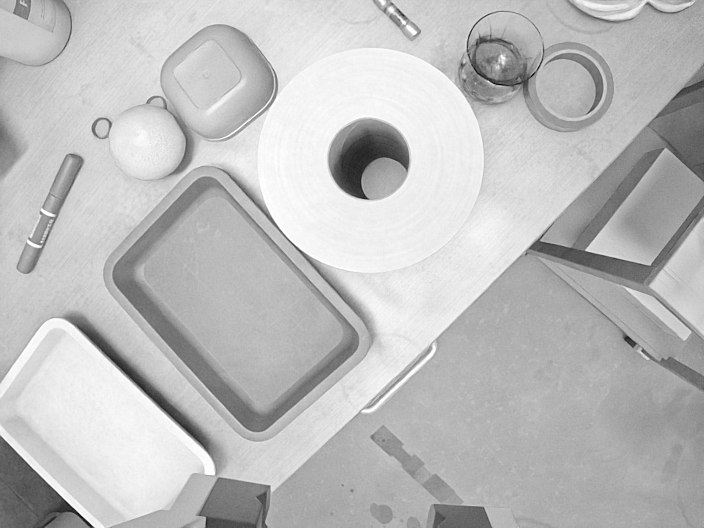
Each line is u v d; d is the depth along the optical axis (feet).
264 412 1.868
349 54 1.023
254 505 0.308
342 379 1.856
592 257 2.531
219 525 0.289
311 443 1.885
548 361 4.651
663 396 4.587
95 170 1.868
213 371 1.862
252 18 1.775
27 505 4.424
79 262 1.903
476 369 4.710
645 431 4.627
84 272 1.905
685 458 4.615
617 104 1.698
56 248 1.907
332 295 1.717
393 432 4.822
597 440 4.672
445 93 1.014
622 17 1.618
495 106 1.734
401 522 4.893
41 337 1.820
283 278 1.833
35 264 1.920
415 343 1.824
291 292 1.834
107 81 1.837
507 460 4.757
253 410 1.868
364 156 1.559
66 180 1.834
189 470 1.926
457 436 4.776
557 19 1.691
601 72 1.617
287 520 4.987
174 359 1.781
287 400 1.848
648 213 3.463
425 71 1.014
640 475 4.665
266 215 1.829
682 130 4.377
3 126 1.886
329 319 1.831
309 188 1.052
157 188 1.854
